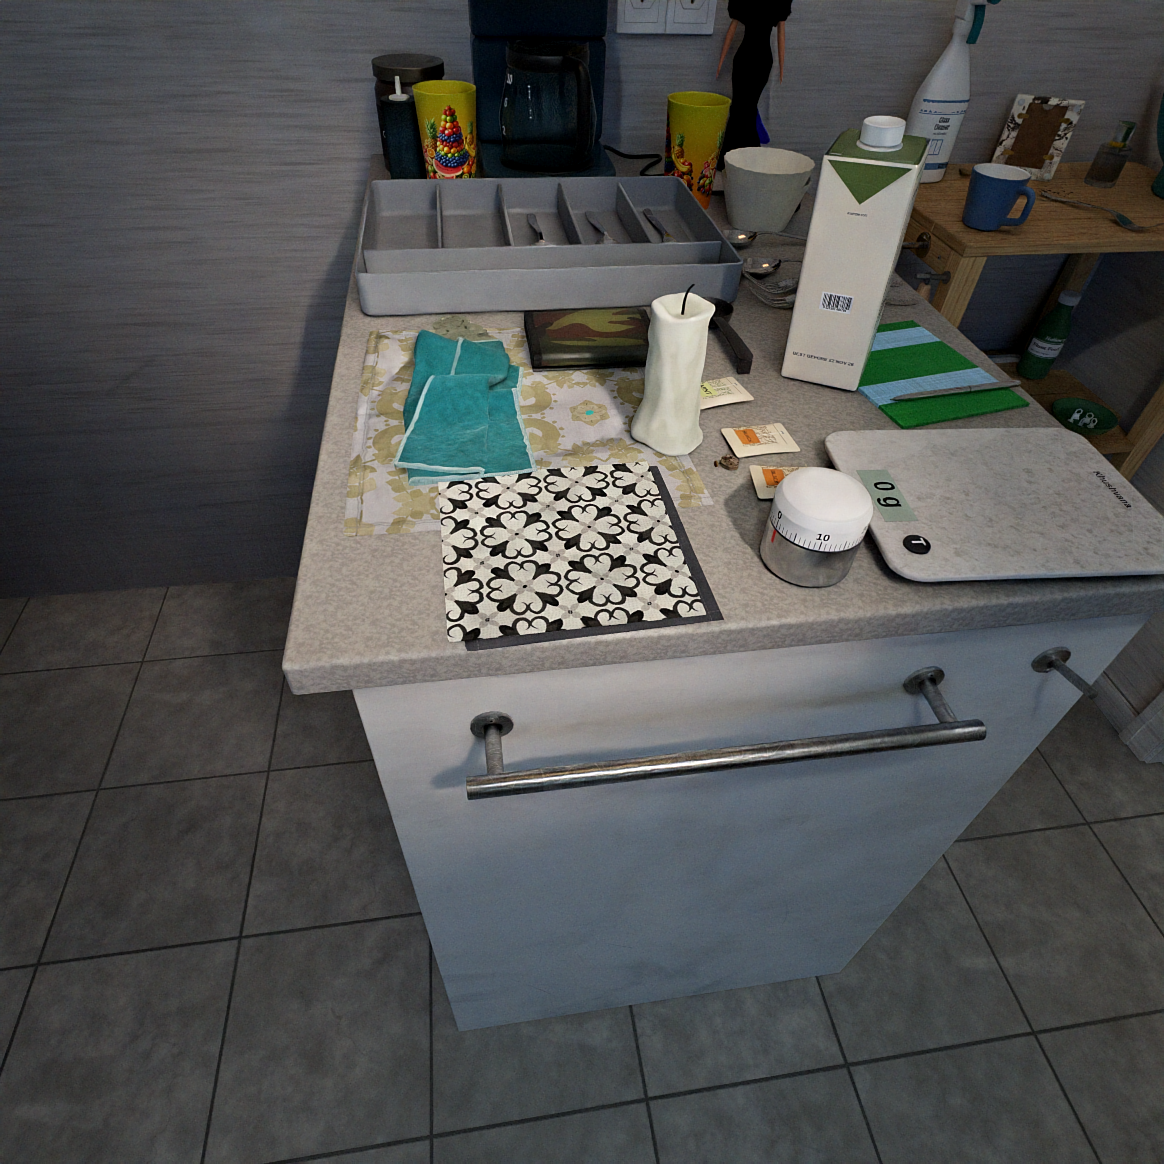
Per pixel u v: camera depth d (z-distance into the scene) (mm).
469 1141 991
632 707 546
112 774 1360
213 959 1141
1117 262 1420
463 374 614
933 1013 1119
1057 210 1109
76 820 1295
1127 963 1179
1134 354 1400
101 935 1161
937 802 748
